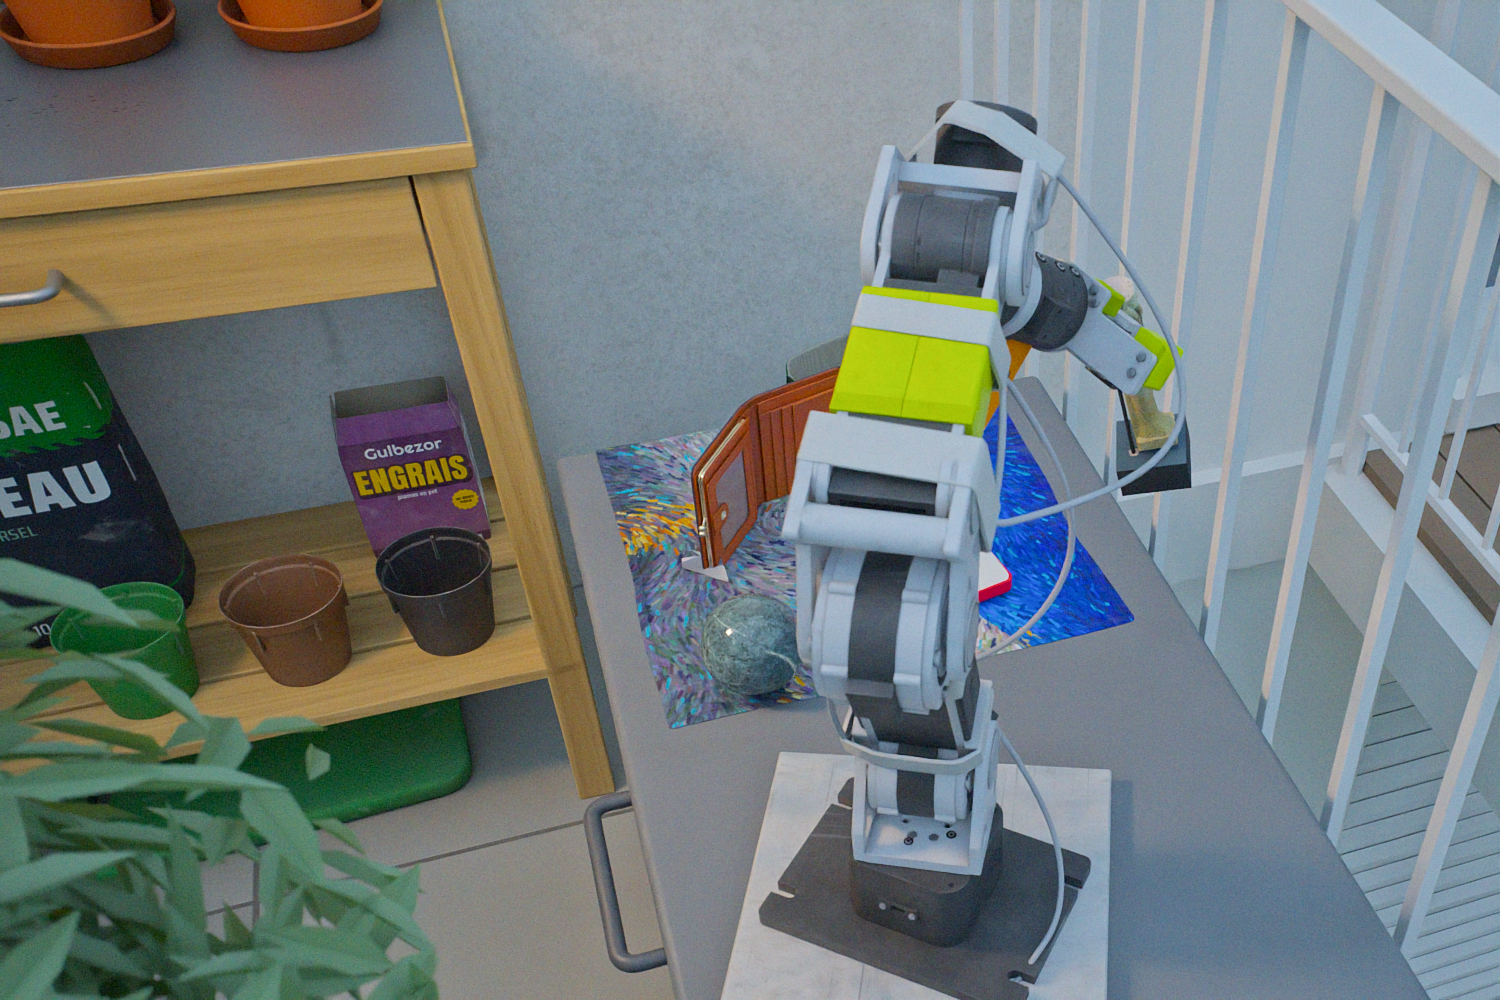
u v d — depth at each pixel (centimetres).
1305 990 97.4
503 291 170.2
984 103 83.0
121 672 42.5
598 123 161.9
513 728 181.4
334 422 161.8
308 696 154.8
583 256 170.9
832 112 170.3
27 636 45.7
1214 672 118.3
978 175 79.5
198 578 166.8
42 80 124.6
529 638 162.3
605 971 157.5
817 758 108.1
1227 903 102.2
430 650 159.2
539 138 160.7
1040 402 144.0
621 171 166.1
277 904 42.4
